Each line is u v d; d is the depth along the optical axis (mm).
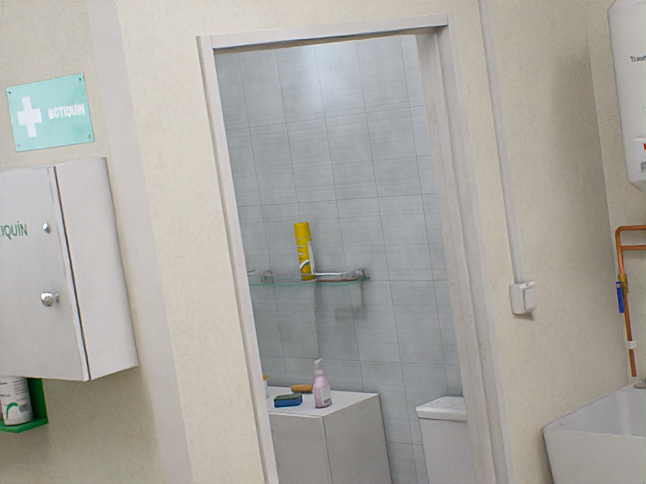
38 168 2795
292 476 4811
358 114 4705
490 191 3657
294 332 5136
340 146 4792
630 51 3534
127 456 3027
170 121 2853
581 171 3980
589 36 4015
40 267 2856
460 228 3604
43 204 2805
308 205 4957
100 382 3046
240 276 2969
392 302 4760
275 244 5117
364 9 3304
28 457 3315
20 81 3043
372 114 4661
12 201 2882
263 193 5111
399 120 4582
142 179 2807
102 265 2865
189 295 2881
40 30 2955
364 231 4789
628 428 4024
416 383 4753
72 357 2836
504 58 3716
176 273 2856
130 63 2779
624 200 4037
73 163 2816
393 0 3383
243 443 2984
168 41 2854
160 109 2834
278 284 4946
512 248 3707
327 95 4790
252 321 2992
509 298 3709
